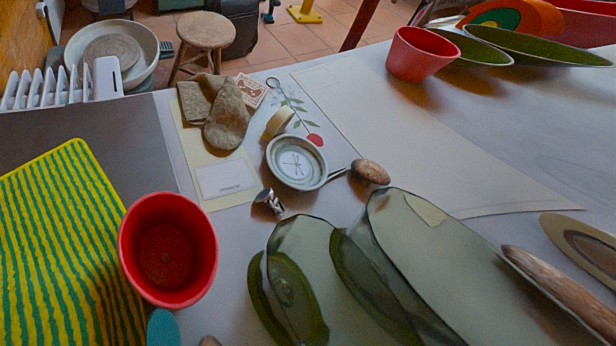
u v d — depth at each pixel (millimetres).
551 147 345
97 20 2030
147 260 263
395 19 1751
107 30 1369
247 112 420
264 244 270
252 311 222
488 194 295
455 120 377
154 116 439
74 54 1230
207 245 230
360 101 434
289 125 416
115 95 647
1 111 480
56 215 301
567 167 327
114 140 402
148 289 204
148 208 270
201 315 222
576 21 493
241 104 426
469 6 1080
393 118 392
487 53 452
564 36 508
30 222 292
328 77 497
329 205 296
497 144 345
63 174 352
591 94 421
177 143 410
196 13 1283
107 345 193
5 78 848
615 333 217
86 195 325
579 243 259
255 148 388
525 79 444
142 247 276
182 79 1448
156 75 1488
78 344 189
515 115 383
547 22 473
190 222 266
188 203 256
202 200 327
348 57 540
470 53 471
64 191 330
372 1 754
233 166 365
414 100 418
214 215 308
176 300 187
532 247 264
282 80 508
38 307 207
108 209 307
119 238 227
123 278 250
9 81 715
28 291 218
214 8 1359
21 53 1040
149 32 1263
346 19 1813
